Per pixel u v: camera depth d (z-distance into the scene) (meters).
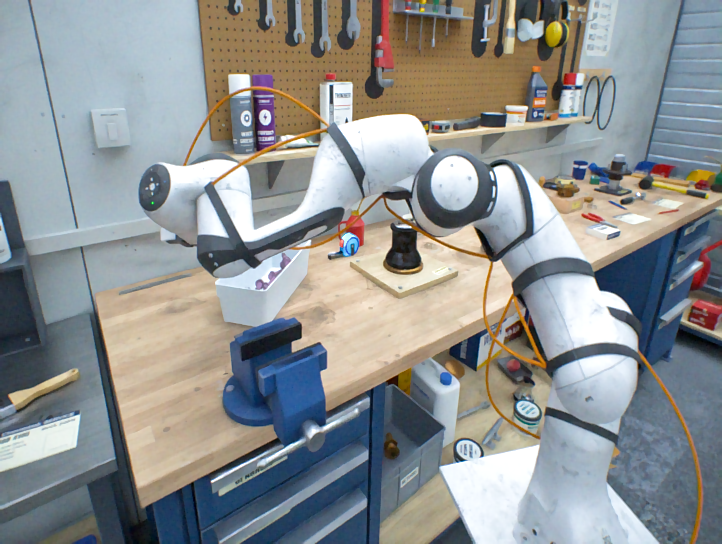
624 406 0.564
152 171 0.674
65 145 1.115
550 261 0.624
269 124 1.303
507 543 0.765
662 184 2.310
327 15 1.426
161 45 1.183
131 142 1.203
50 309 1.195
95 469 0.774
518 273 0.661
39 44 1.033
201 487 0.775
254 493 0.857
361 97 1.594
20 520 1.300
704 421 2.149
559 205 1.964
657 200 2.149
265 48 1.333
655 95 3.151
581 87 2.313
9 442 0.815
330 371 0.929
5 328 1.109
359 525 1.105
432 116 1.836
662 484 1.821
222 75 1.278
